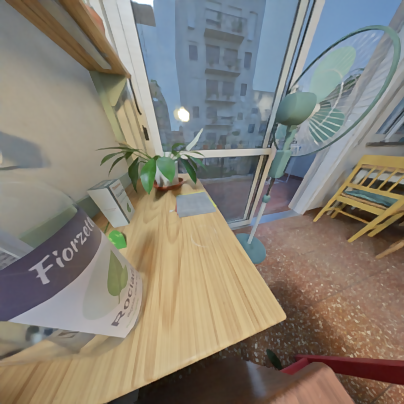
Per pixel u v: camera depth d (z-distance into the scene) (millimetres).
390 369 239
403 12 696
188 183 546
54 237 54
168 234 241
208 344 107
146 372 94
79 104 343
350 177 1038
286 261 943
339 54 371
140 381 91
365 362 278
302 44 558
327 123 427
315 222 1387
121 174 534
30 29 239
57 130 266
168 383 468
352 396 432
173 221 281
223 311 128
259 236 1203
